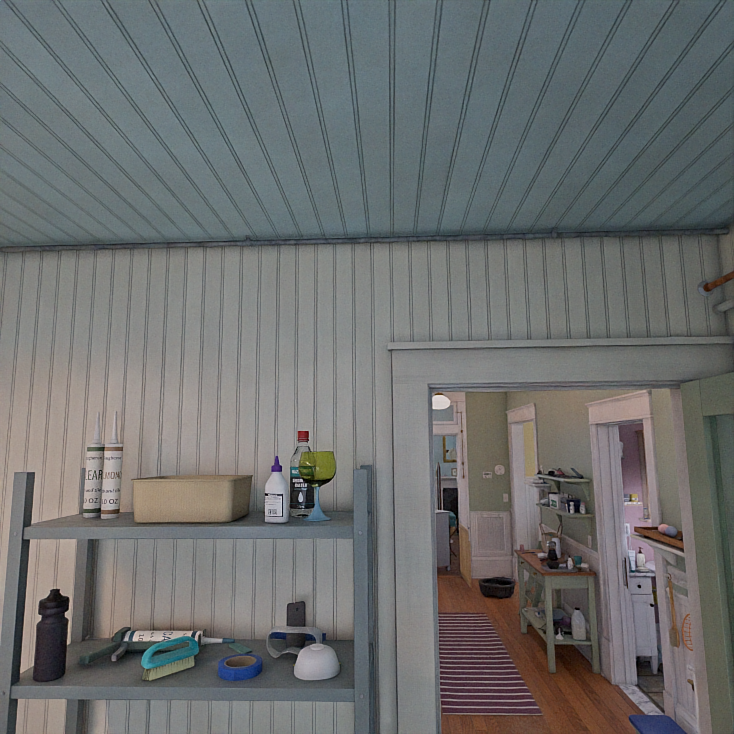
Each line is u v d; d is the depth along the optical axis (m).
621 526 4.466
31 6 0.868
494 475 8.054
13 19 0.894
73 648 1.610
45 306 1.885
